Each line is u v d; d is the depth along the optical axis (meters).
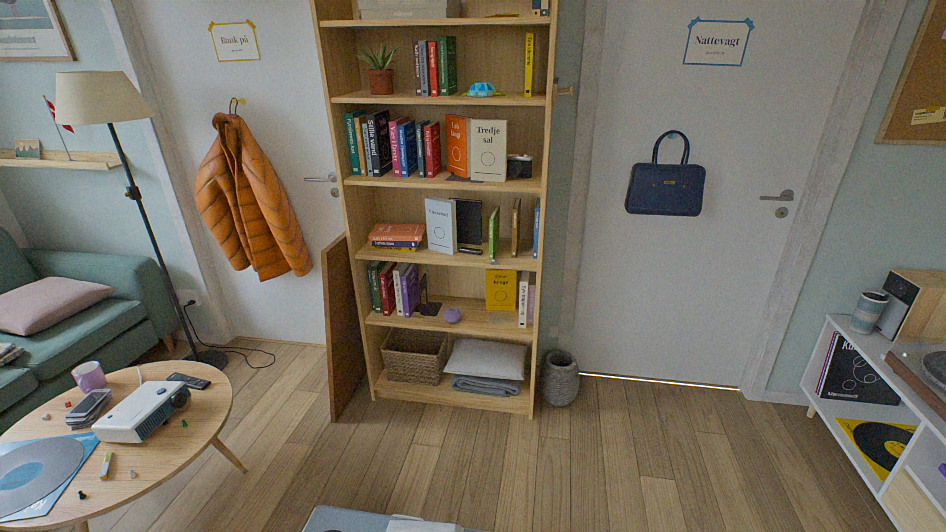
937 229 1.740
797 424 2.083
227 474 1.867
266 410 2.190
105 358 2.166
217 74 2.021
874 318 1.759
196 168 2.259
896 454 1.741
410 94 1.677
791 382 2.153
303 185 2.201
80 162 2.129
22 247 2.549
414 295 2.096
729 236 1.964
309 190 2.208
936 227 1.737
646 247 2.051
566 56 1.684
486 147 1.650
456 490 1.791
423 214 2.055
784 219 1.893
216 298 2.568
